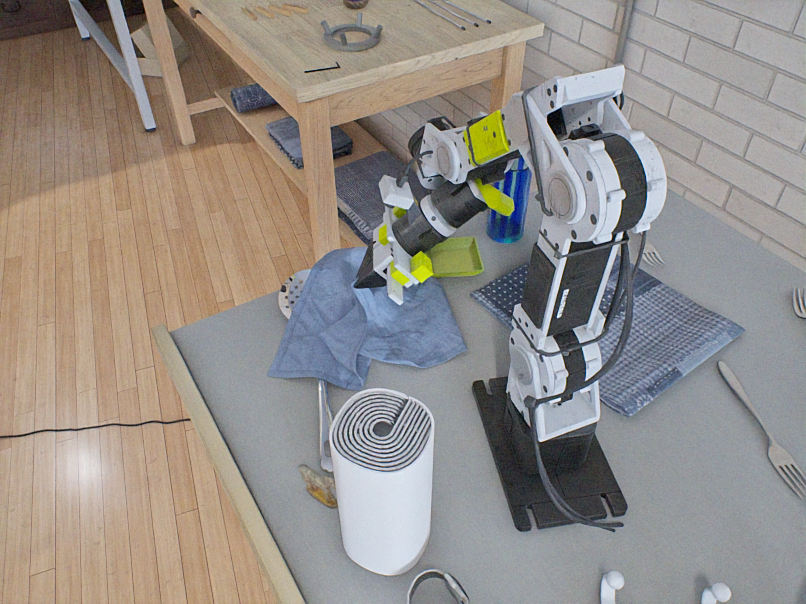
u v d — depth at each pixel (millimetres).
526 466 785
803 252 1443
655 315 988
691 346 925
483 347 952
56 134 3193
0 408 2021
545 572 717
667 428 850
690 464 812
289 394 893
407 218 873
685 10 1476
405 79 1742
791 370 917
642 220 564
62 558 1681
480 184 830
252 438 843
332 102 1667
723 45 1429
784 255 1484
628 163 538
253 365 931
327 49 1699
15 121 3285
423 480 631
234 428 854
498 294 1023
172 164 2998
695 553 731
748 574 715
